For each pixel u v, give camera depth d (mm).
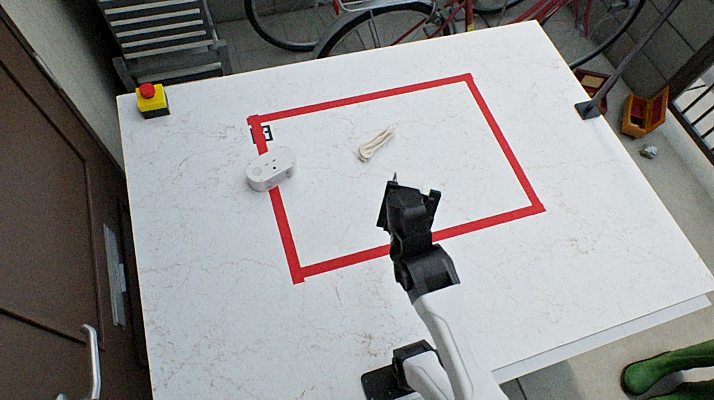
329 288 1059
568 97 1398
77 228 1021
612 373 1846
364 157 1214
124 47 1421
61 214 958
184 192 1142
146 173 1158
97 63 1541
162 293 1022
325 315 1030
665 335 1938
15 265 737
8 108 853
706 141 2299
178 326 993
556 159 1285
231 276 1053
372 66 1390
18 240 766
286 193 1165
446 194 1203
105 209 1242
